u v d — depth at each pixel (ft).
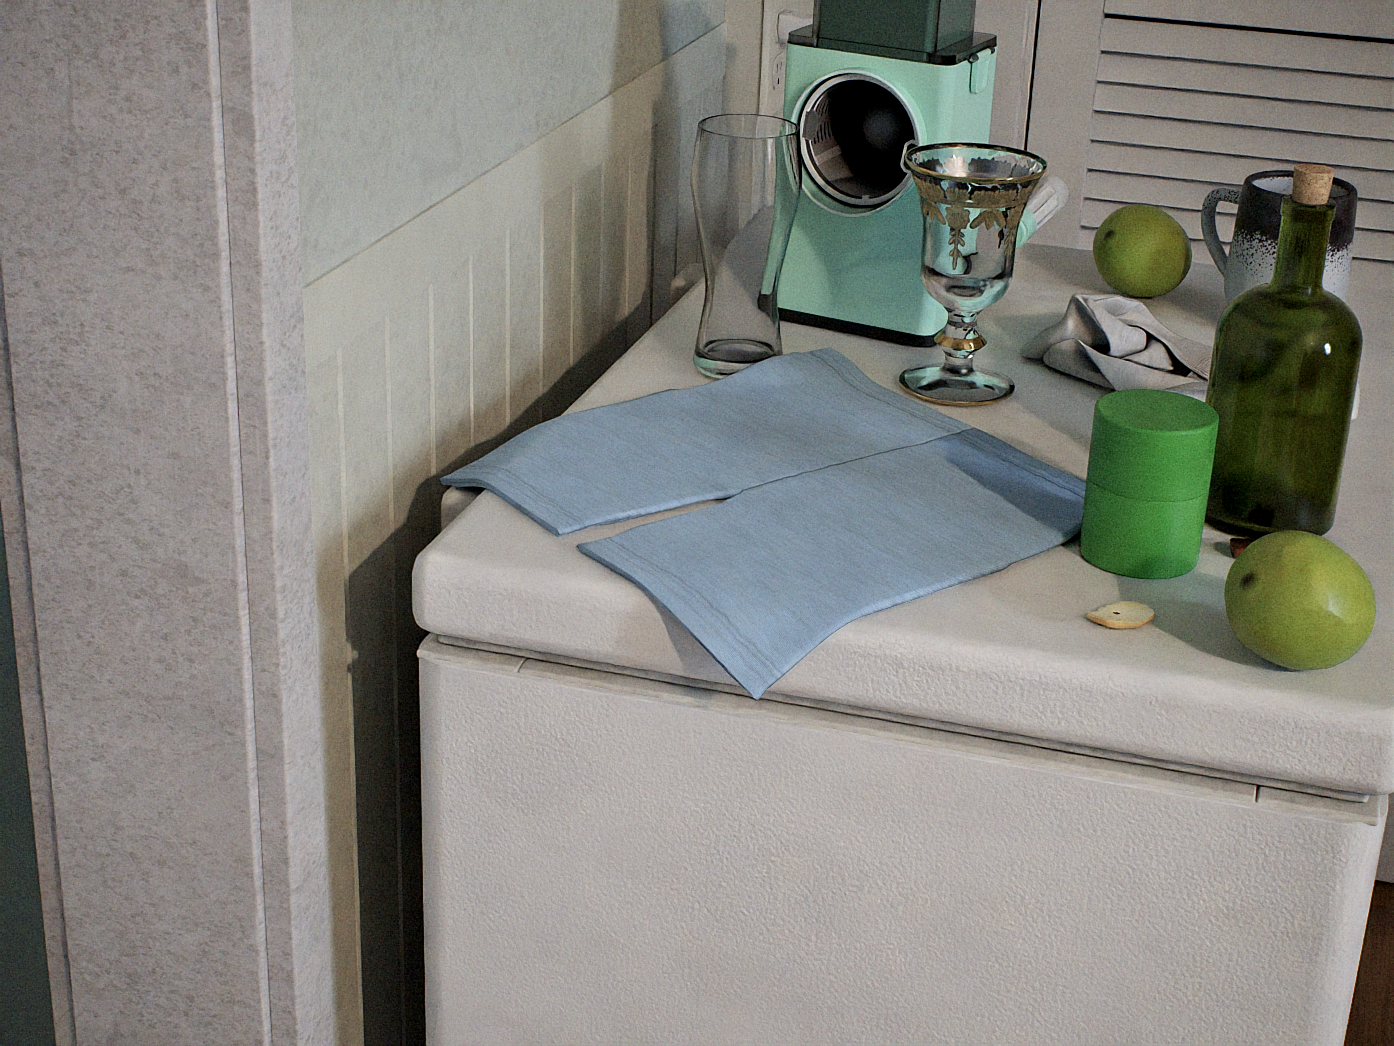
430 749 3.868
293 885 3.854
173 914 3.925
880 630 3.537
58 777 3.880
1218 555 3.844
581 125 4.903
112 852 3.910
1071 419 4.435
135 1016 4.048
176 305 3.437
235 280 3.412
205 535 3.589
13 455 3.664
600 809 3.803
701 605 3.585
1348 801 3.449
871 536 3.825
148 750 3.797
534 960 3.971
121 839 3.893
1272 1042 3.593
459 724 3.820
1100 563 3.763
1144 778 3.495
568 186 4.885
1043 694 3.472
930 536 3.835
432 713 3.833
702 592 3.605
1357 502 4.089
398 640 4.309
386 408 4.080
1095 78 7.122
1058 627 3.558
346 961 4.296
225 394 3.474
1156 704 3.422
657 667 3.666
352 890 4.272
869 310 4.829
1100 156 7.250
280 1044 3.997
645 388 4.508
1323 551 3.348
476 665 3.779
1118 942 3.605
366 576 4.107
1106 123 7.212
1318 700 3.369
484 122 4.361
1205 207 5.051
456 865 3.940
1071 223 7.324
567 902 3.900
